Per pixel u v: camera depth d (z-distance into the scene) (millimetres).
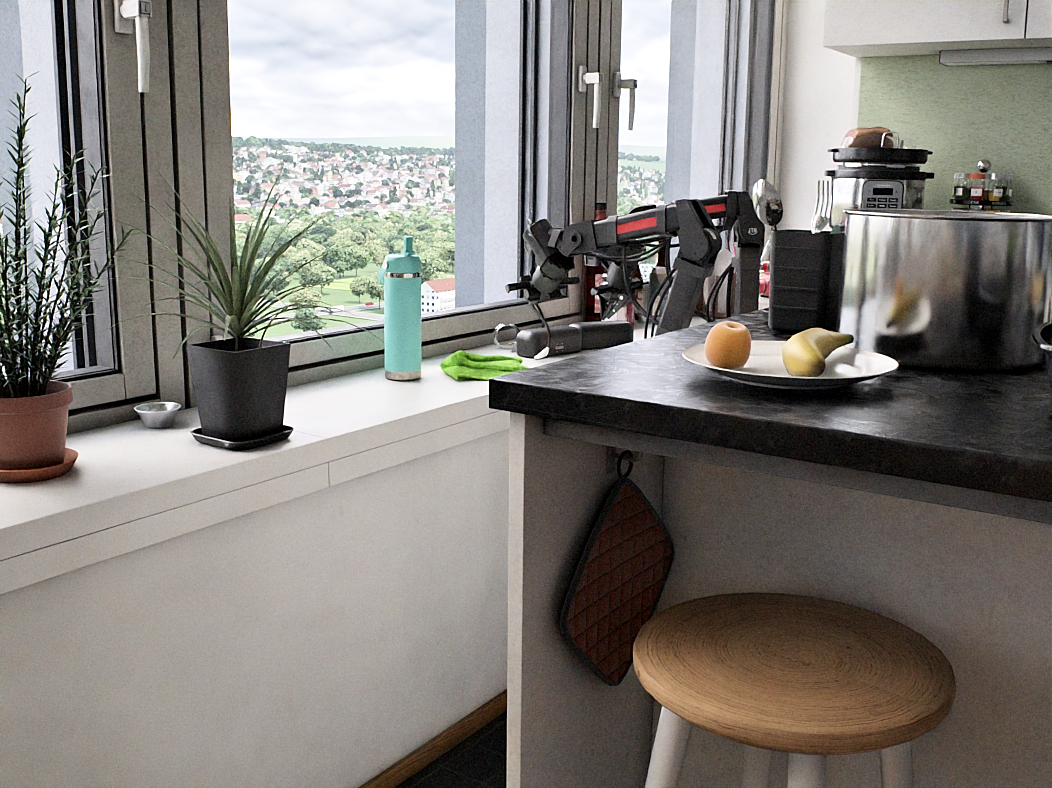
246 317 1519
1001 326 1056
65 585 1280
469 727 2049
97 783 1353
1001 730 1088
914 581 1117
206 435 1571
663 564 1264
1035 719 1066
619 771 1285
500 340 2542
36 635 1254
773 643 1035
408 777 1903
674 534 1279
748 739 880
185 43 1692
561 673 1131
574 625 1100
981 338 1057
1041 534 1035
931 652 1011
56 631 1277
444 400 1883
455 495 1934
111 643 1347
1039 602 1046
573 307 2805
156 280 1707
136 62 1622
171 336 1747
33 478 1349
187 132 1719
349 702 1758
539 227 2119
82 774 1332
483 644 2075
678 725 1018
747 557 1227
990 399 938
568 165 2712
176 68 1684
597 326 2449
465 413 1894
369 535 1747
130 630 1370
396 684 1859
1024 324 1064
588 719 1198
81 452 1503
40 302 1396
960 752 1117
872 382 1009
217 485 1438
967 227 1038
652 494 1260
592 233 2058
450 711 2009
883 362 1025
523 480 1020
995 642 1078
